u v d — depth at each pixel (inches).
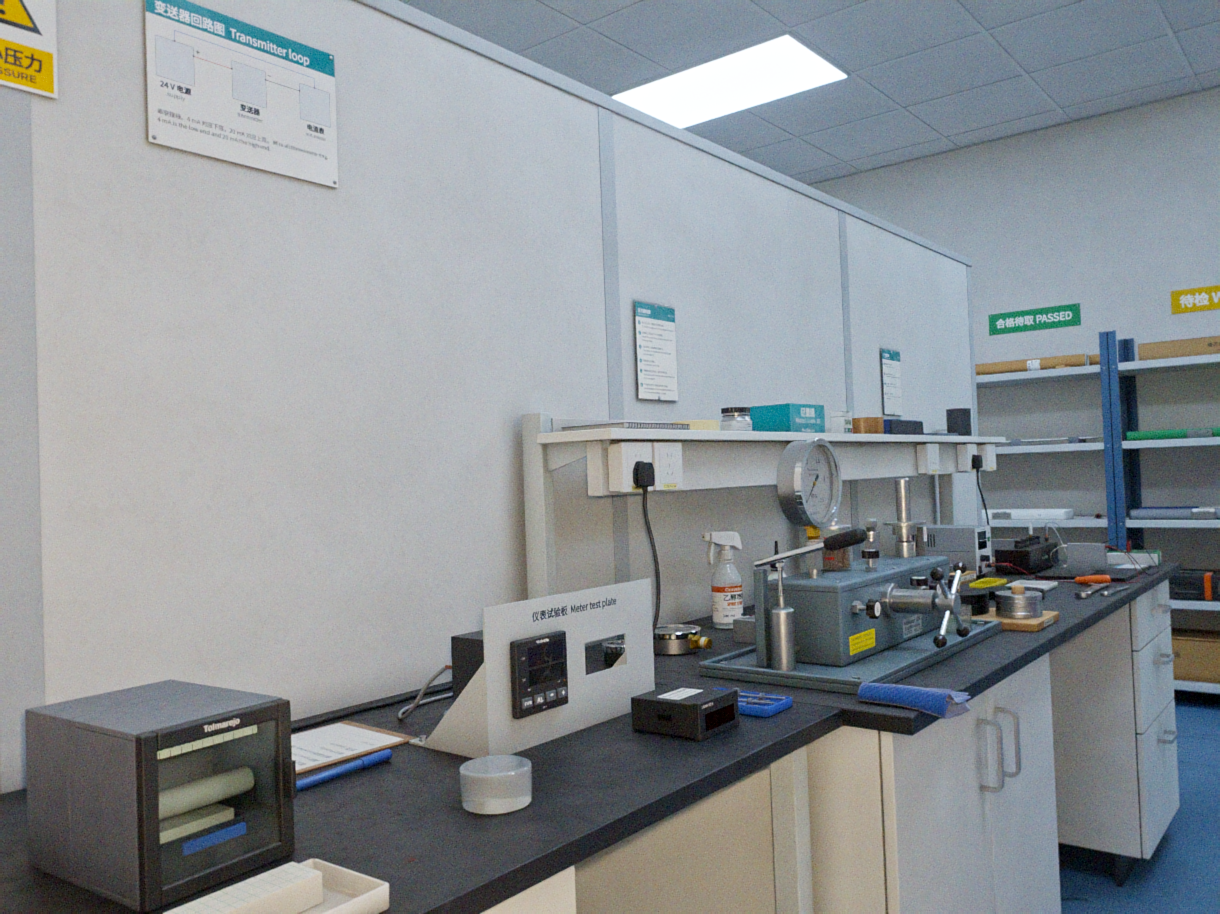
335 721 54.77
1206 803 128.93
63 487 46.49
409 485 62.95
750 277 98.46
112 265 48.74
